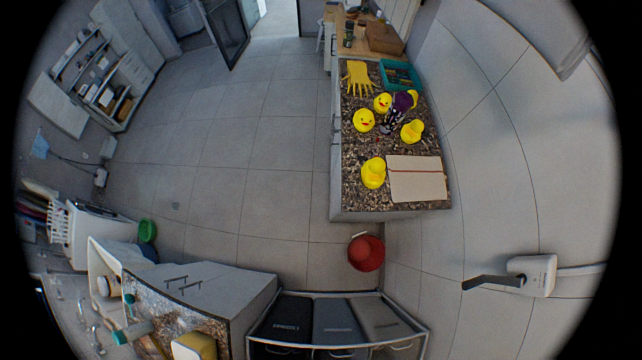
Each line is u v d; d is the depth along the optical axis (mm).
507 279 179
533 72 156
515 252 222
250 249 1258
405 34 277
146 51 1738
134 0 849
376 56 860
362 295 1030
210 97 1866
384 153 607
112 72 1135
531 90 180
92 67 875
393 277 950
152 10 1232
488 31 256
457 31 398
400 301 780
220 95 1868
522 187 238
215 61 2183
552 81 105
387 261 1097
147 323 287
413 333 469
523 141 235
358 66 758
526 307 114
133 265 491
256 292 708
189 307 374
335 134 1149
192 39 2693
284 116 1713
